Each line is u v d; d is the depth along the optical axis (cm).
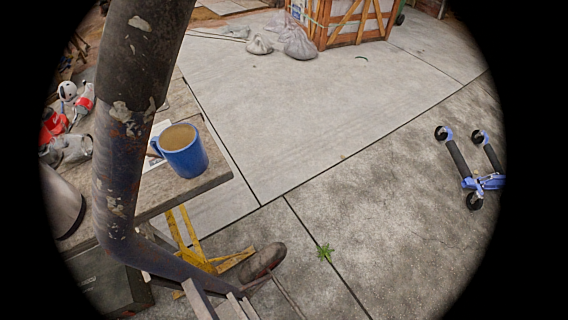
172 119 55.7
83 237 35.1
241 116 172.9
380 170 137.4
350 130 161.3
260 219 117.5
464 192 124.7
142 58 7.2
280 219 117.4
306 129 162.4
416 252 103.4
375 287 94.2
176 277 23.0
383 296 91.3
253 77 210.3
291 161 143.0
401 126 164.9
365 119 169.2
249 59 234.8
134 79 7.6
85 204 39.0
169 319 86.0
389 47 260.0
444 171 135.8
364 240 109.0
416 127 163.4
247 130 162.4
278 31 288.3
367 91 194.2
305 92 193.1
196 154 39.8
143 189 42.1
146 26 6.6
